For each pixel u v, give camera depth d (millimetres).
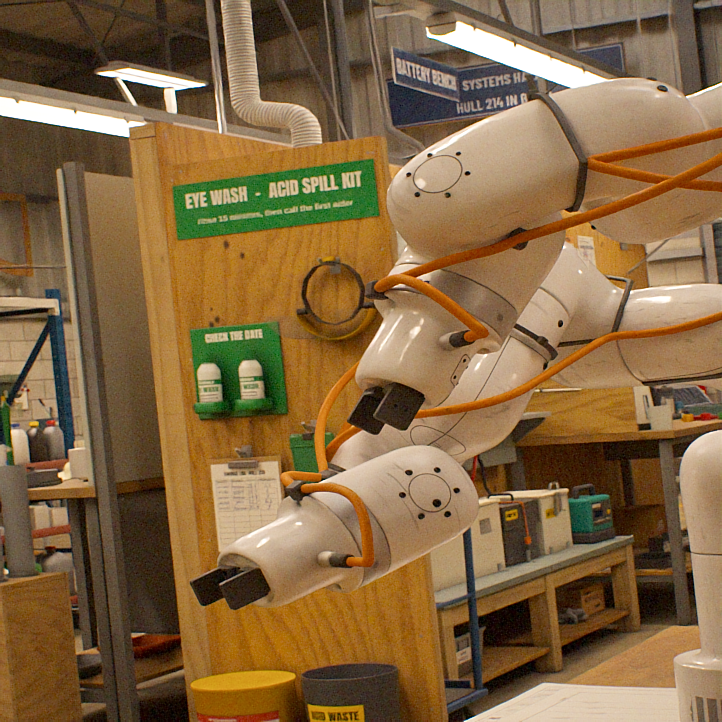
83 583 5906
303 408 4687
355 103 15630
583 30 14656
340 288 4629
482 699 5326
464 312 889
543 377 1104
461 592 5154
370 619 4617
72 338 16664
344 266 4622
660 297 1161
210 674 4842
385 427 1127
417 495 1035
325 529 1007
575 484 7533
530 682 5562
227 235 4776
